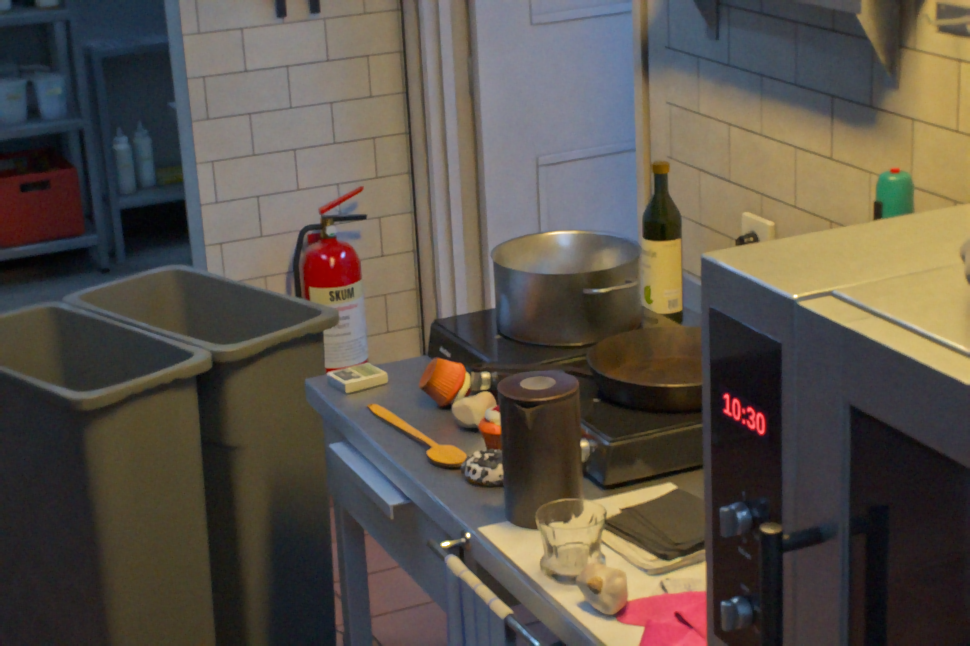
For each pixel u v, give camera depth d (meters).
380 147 4.537
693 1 3.124
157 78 7.042
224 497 3.343
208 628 3.319
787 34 2.951
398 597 4.189
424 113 4.472
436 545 2.534
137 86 7.020
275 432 3.317
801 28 2.911
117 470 3.094
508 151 4.478
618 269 2.980
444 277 4.549
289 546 3.404
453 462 2.746
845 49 2.814
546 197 4.553
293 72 4.395
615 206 4.653
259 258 4.489
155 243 7.026
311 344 3.335
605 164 4.607
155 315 3.660
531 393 2.475
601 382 2.754
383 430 2.896
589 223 4.633
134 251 6.938
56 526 3.191
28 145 6.899
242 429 3.271
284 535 3.390
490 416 2.760
